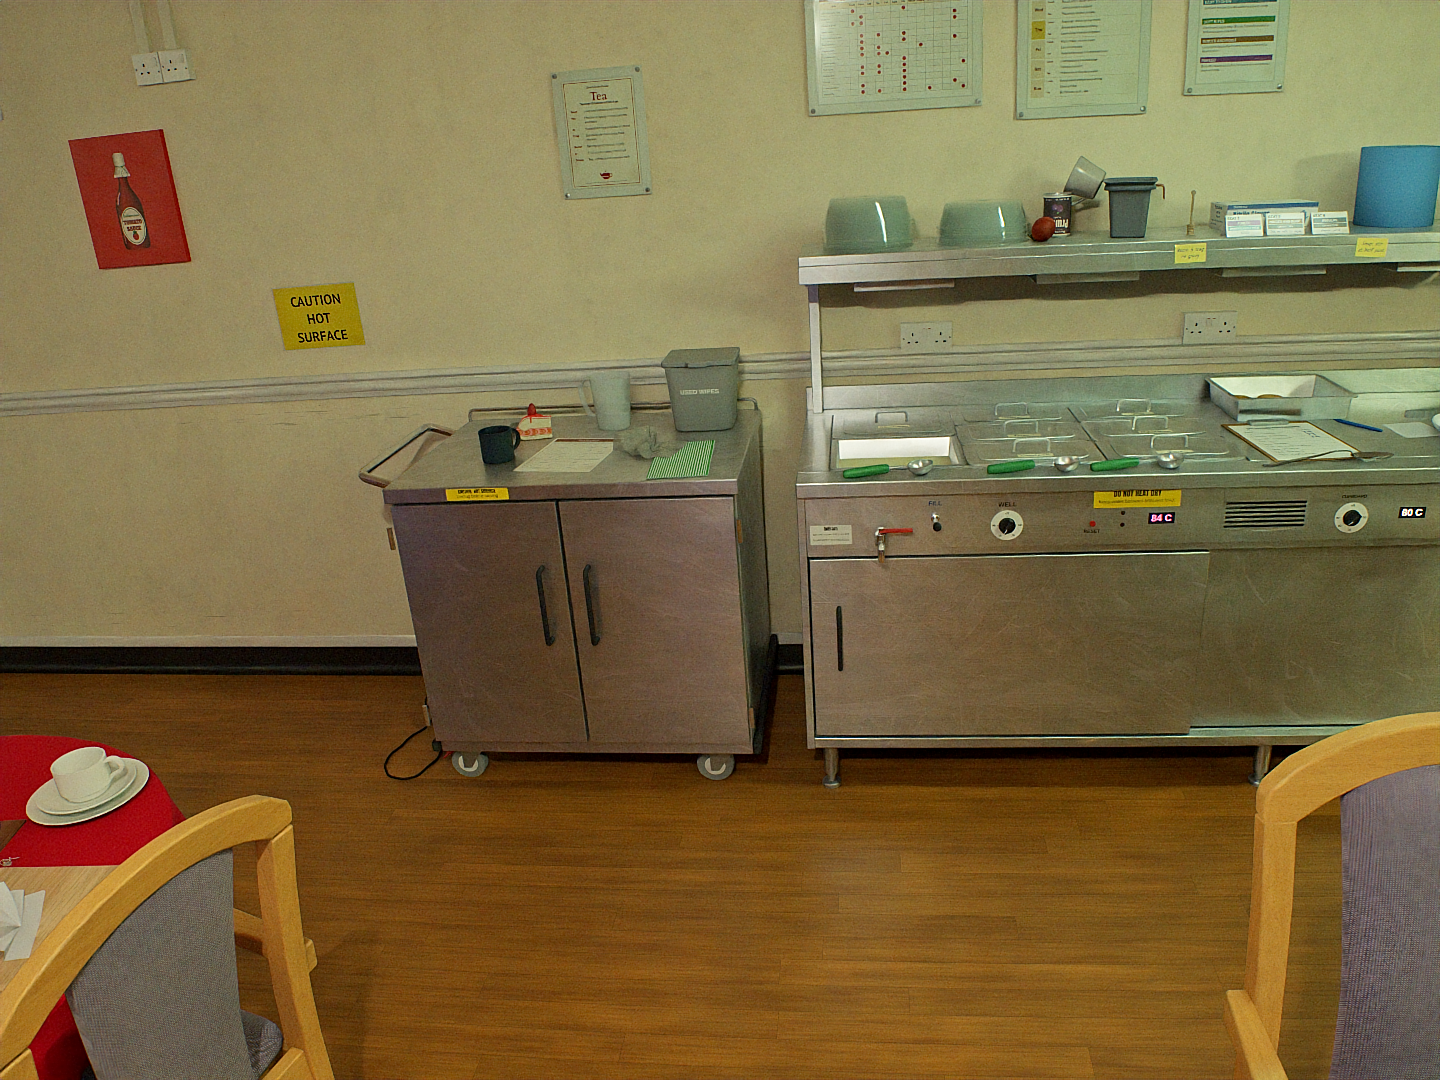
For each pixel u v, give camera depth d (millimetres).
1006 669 2624
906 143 2846
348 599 3581
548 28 2837
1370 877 1241
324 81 2953
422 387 3245
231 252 3171
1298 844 2476
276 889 1398
